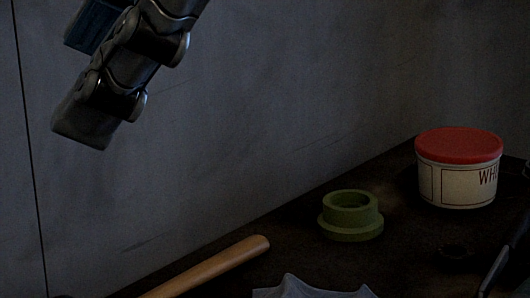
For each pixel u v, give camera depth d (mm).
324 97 1541
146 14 370
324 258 1327
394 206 1465
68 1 1143
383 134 1684
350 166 1631
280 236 1389
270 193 1491
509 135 2027
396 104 1695
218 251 1355
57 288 1220
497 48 1915
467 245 1316
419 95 1743
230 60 1366
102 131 409
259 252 1319
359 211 1361
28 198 1159
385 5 1610
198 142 1352
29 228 1169
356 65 1586
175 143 1320
